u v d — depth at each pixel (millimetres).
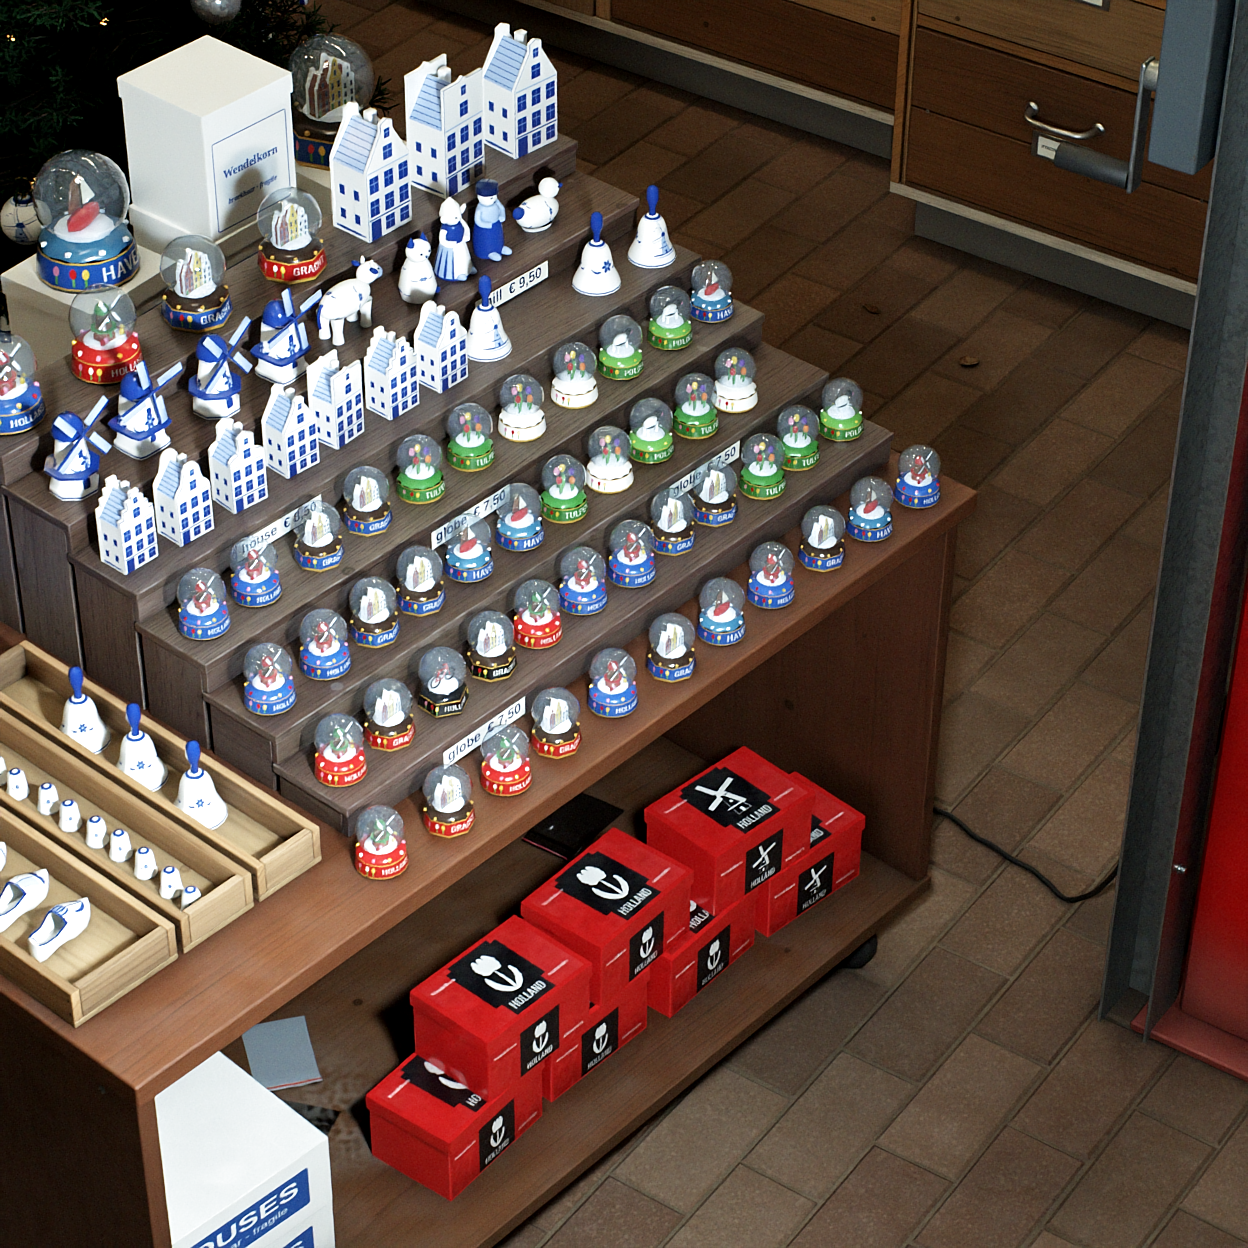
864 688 3560
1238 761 3429
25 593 3085
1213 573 3245
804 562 3226
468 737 2979
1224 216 3060
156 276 3368
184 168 3385
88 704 2963
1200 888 3557
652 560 3142
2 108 3777
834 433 3336
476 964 3288
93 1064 2682
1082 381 4737
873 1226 3433
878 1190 3474
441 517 3106
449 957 3550
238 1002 2730
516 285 3346
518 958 3296
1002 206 4851
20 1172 2916
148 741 2924
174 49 3807
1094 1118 3561
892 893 3640
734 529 3217
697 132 5309
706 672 3093
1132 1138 3537
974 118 4797
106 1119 2739
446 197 3370
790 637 3164
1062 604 4303
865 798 3648
